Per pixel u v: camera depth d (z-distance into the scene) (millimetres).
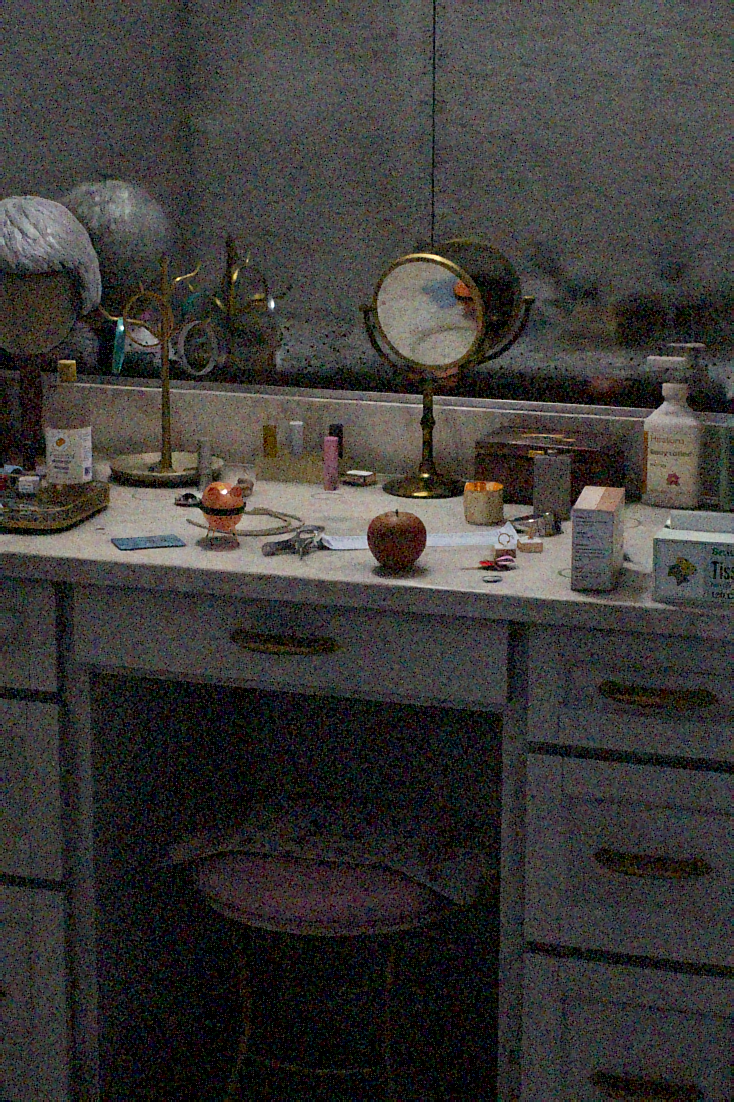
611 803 2912
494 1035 3627
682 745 2862
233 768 3627
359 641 2962
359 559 3022
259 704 3635
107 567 3020
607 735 2888
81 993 3207
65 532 3156
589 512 2857
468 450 3447
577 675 2890
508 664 2914
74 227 3433
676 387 3269
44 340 3443
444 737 3554
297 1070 3159
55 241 3390
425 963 3325
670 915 2917
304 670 2992
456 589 2885
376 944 3656
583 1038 2982
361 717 3588
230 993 3684
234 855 3150
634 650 2857
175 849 3227
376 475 3494
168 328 3438
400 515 2973
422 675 2945
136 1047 3370
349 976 3681
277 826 3233
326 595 2937
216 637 3020
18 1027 3232
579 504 2879
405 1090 3570
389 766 3590
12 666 3118
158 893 3402
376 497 3361
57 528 3178
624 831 2909
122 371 3600
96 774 3149
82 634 3077
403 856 3131
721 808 2863
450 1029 3647
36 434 3512
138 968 3357
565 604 2846
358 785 3612
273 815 3273
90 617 3068
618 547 2914
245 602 2998
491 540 3118
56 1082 3224
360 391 3492
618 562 2925
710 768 2870
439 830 3230
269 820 3255
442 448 3458
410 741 3572
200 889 3166
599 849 2922
